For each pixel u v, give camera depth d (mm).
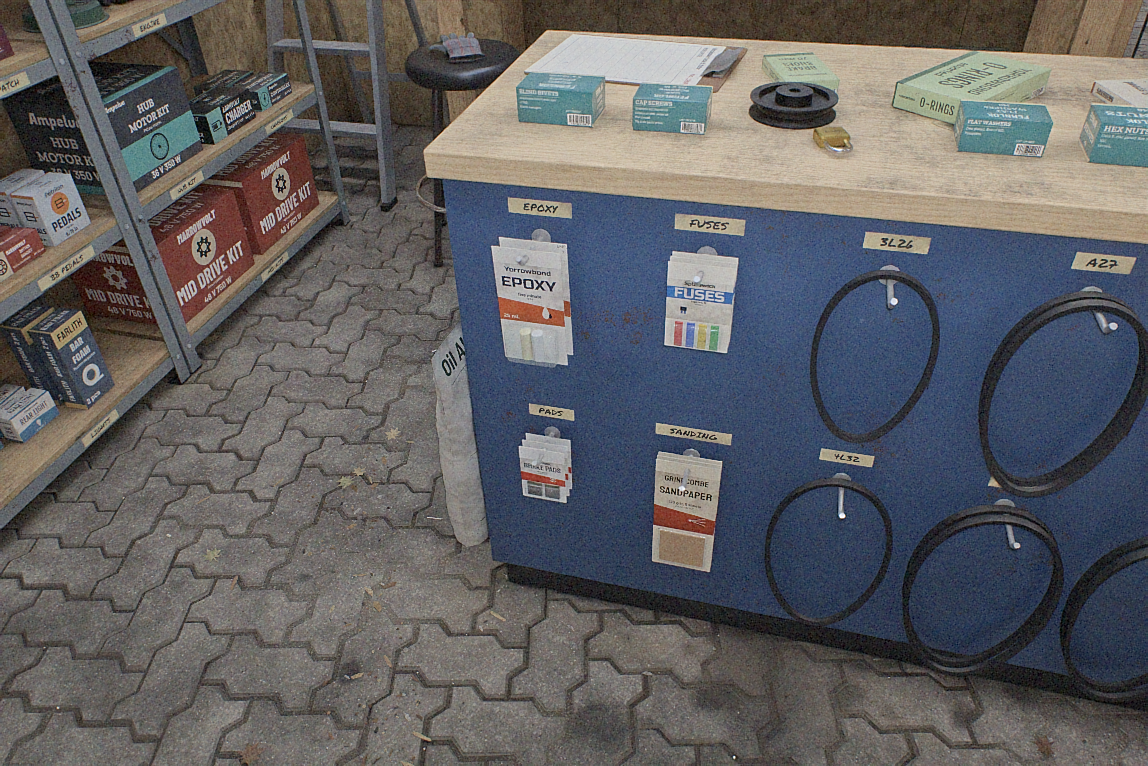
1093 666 1382
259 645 1605
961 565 1326
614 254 1154
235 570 1746
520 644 1590
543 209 1141
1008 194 966
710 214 1081
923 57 1361
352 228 2949
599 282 1189
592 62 1379
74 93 1797
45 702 1518
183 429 2109
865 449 1240
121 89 2003
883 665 1527
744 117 1178
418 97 3617
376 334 2419
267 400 2203
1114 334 1033
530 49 1457
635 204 1101
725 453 1317
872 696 1479
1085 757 1383
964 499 1247
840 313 1116
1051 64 1316
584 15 3225
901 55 1372
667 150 1095
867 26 2986
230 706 1501
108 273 2216
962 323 1078
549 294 1145
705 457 1334
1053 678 1453
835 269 1080
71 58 1778
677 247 1122
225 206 2370
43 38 1709
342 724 1474
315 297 2595
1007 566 1302
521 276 1137
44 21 1703
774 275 1109
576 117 1160
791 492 1307
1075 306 975
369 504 1885
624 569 1553
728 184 1034
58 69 1751
